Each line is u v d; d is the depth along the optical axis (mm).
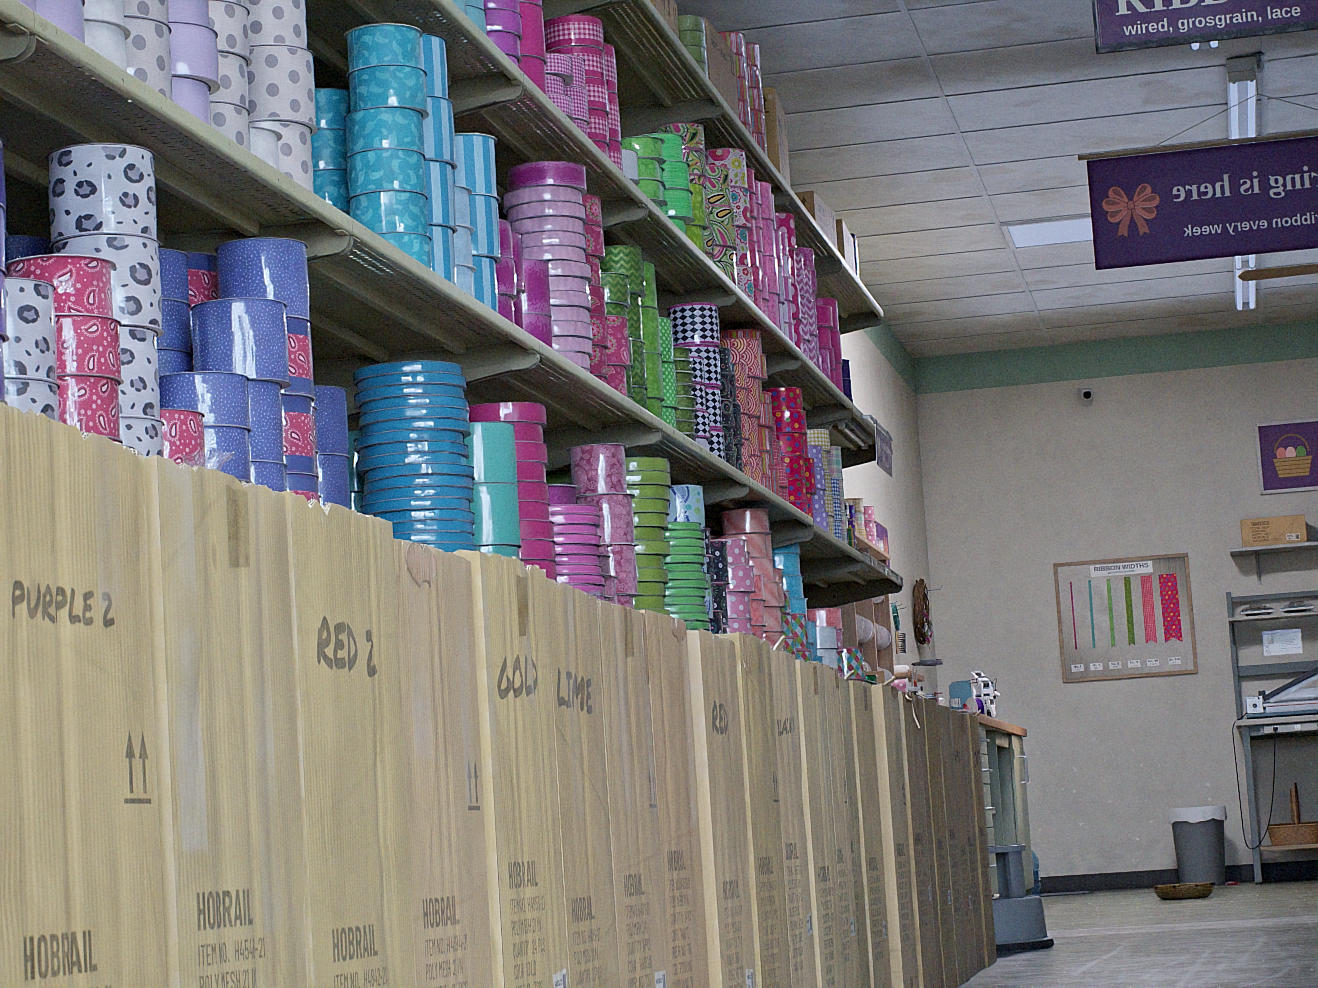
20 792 1929
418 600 2901
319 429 4313
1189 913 11943
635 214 6093
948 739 7891
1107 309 15825
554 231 5505
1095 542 16694
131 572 2157
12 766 1919
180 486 2254
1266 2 7111
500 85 5060
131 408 3202
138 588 2171
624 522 5872
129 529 2160
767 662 4913
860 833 6175
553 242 5501
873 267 14223
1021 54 10443
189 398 3472
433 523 4559
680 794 4184
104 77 3113
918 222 13237
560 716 3480
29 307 2926
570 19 5879
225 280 3770
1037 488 16797
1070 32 10188
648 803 3939
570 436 6070
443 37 4822
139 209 3237
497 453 4785
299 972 2439
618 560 5845
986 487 16859
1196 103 11329
